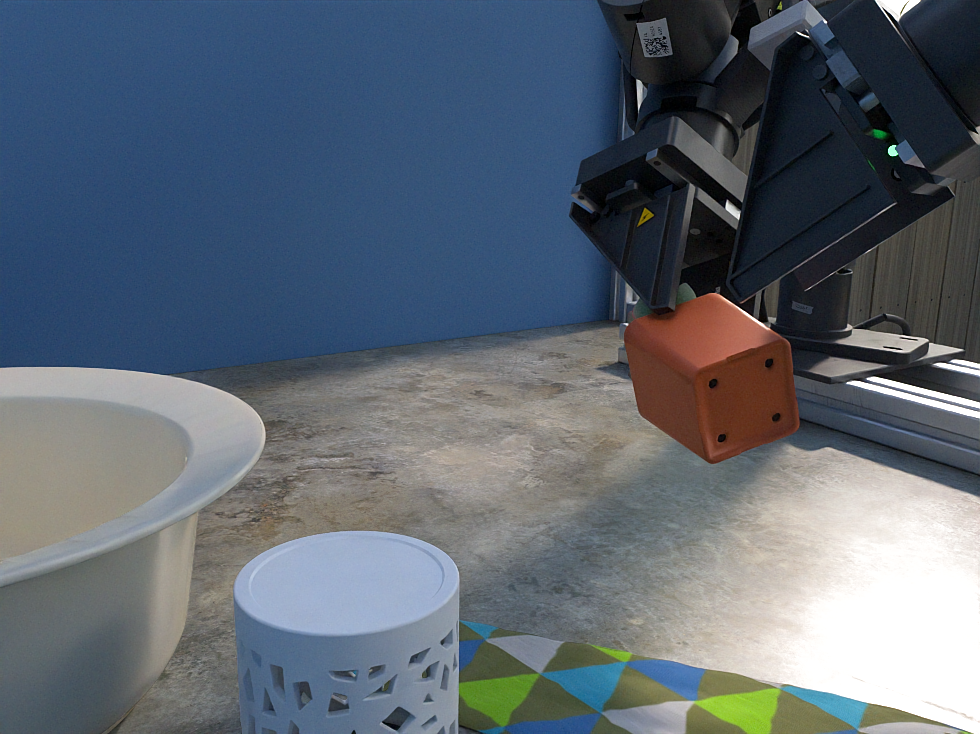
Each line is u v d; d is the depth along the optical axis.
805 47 0.366
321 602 0.300
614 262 0.485
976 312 2.564
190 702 0.379
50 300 0.810
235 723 0.366
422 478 0.627
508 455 0.674
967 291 2.517
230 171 0.872
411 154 0.972
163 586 0.351
